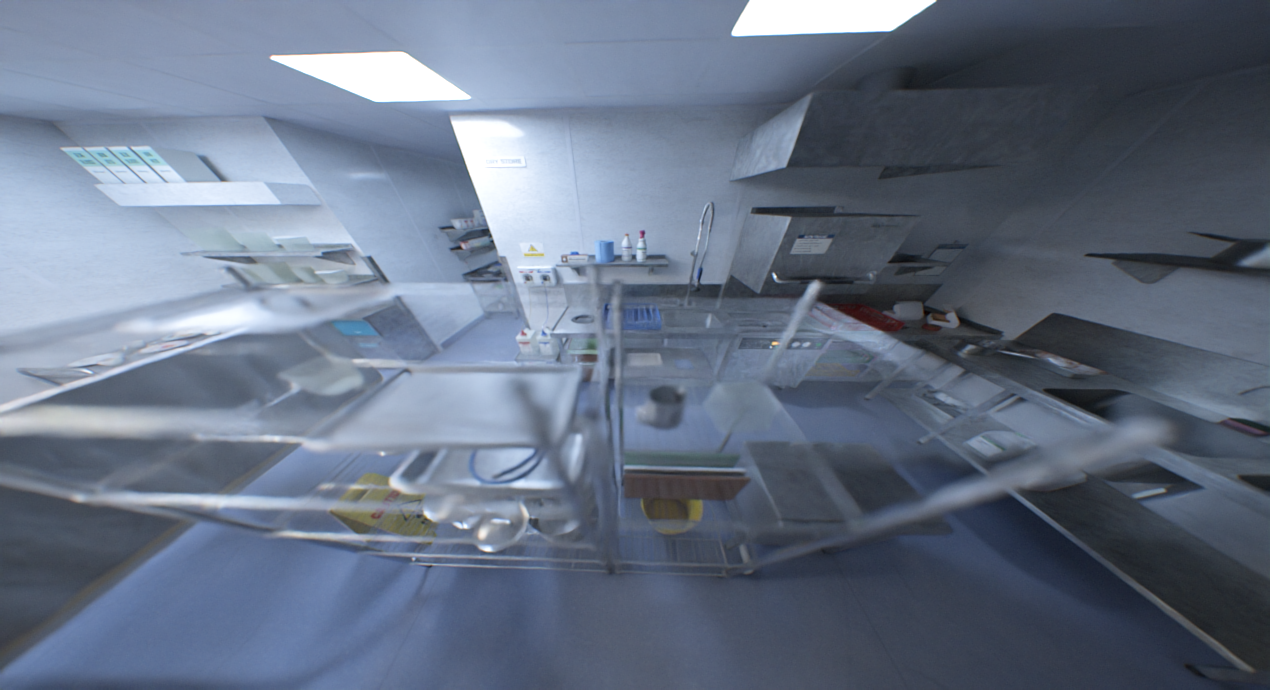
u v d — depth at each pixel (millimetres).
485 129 1705
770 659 1053
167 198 1822
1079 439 257
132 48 977
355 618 1170
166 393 819
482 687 998
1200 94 1311
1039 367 1607
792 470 1041
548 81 1269
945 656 1056
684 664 1044
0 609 595
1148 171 1440
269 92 1356
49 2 759
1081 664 1034
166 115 1667
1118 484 1512
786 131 1168
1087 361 1611
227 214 2141
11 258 1641
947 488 363
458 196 3609
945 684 994
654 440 2040
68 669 1047
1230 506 958
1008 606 1184
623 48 1009
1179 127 1360
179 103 1482
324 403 1252
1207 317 1287
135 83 1245
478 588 1258
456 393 685
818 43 991
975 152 1115
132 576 1312
